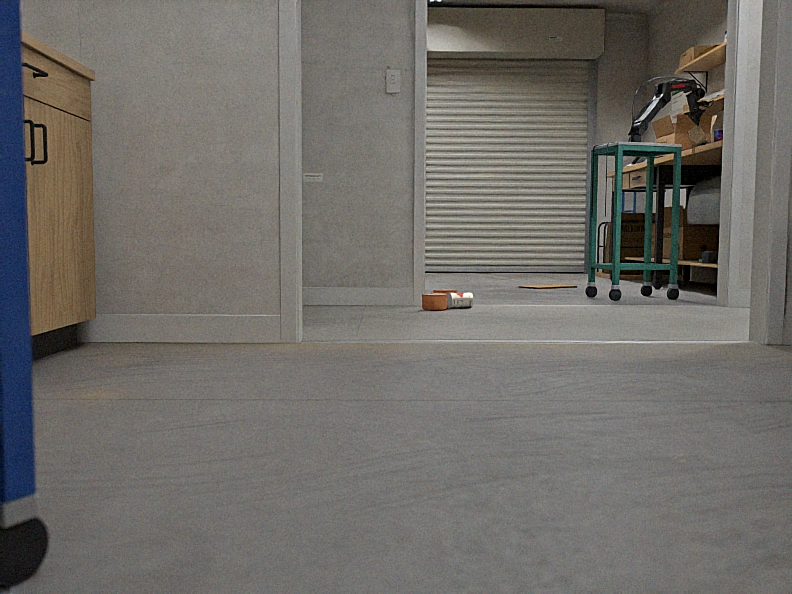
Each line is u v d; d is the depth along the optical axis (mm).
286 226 2522
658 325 3130
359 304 3951
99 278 2544
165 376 1941
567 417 1520
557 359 2243
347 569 821
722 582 794
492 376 1964
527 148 7514
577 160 7542
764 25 2580
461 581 794
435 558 850
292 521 958
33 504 786
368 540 900
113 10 2477
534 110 7500
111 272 2542
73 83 2281
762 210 2588
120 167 2516
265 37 2488
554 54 7233
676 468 1187
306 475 1143
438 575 808
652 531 932
